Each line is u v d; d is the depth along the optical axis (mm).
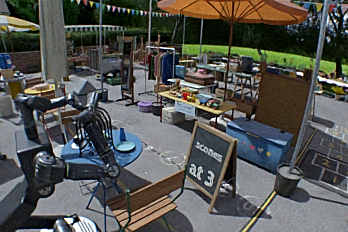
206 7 3784
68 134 3165
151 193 1056
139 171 2444
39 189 854
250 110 3658
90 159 1364
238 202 2036
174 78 4923
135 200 990
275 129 2723
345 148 3247
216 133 1846
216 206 1980
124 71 4678
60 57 2047
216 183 1838
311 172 2553
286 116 3182
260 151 2565
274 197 2104
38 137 883
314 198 2064
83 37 11188
